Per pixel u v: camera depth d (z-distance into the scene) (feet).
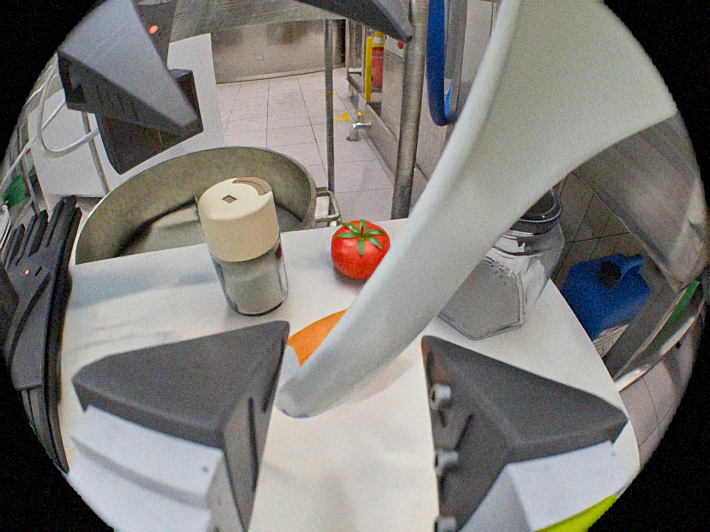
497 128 0.210
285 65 10.828
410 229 0.228
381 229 1.058
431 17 1.134
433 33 1.209
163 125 0.193
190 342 0.210
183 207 3.495
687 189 0.655
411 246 0.230
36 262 0.905
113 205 2.772
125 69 0.168
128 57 0.168
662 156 0.770
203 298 1.019
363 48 6.516
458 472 0.178
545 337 0.910
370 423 0.747
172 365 0.165
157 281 1.066
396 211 1.529
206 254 1.169
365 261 0.993
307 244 1.210
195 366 0.171
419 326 0.264
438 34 1.211
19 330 0.652
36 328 0.690
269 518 0.564
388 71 5.128
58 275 0.995
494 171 0.220
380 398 0.796
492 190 0.224
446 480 0.192
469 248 0.236
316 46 10.830
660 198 0.834
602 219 2.333
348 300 1.026
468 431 0.180
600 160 1.142
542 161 0.221
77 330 0.885
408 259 0.233
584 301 1.651
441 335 0.932
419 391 0.808
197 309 0.986
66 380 0.738
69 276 1.068
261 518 0.562
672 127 0.623
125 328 0.913
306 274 1.103
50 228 1.095
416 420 0.750
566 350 0.869
